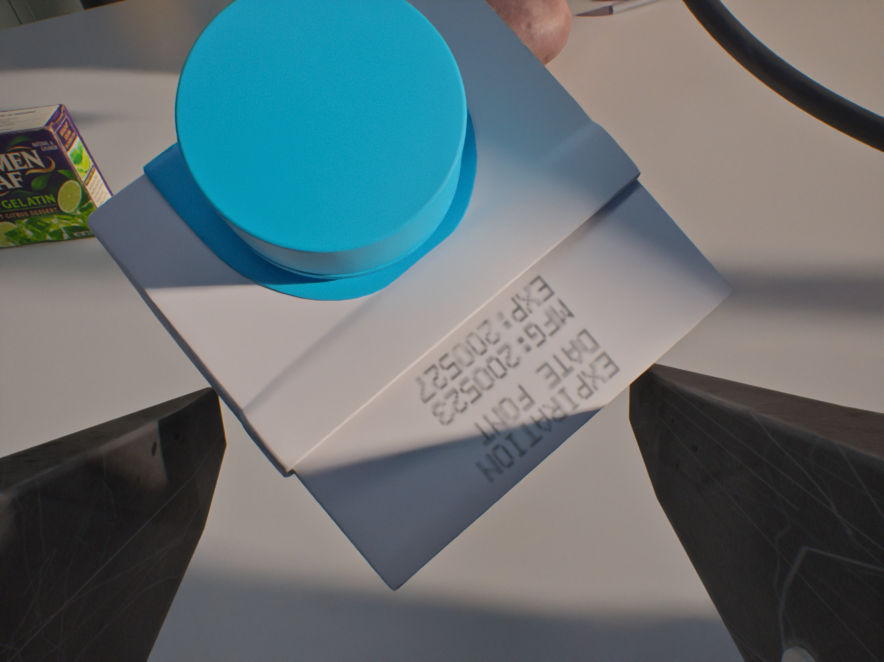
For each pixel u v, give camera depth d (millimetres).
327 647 236
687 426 89
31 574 65
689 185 392
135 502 82
